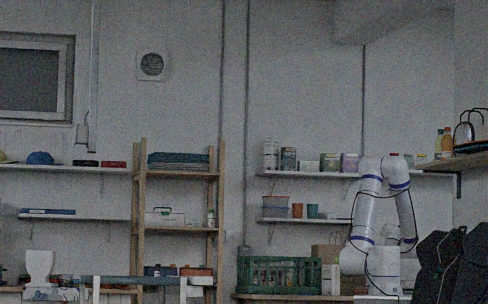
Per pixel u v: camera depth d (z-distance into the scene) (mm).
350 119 8864
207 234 8540
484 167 6467
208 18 8708
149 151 8549
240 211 8647
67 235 8390
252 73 8742
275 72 8777
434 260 6572
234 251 8616
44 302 7680
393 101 8941
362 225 7783
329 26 8886
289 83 8792
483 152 5883
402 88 8963
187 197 8578
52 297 7641
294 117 8780
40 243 8349
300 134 8779
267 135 8730
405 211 8014
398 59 8974
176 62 8637
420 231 8906
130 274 8406
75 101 8472
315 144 8796
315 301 8103
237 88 8712
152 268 8140
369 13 8116
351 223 7853
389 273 7592
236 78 8716
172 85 8618
